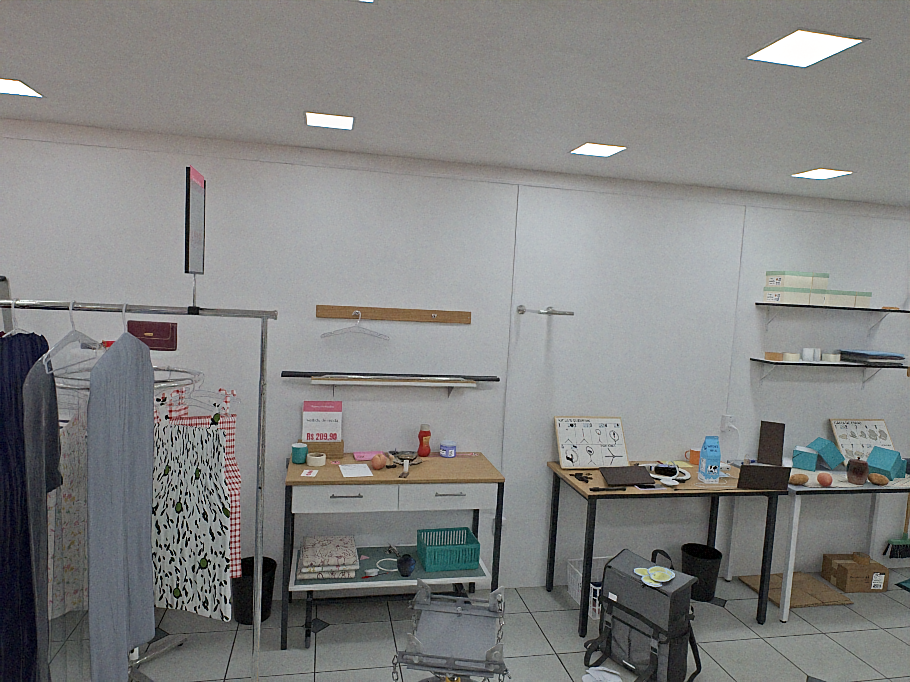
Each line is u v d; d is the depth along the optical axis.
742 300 3.875
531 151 3.063
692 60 1.808
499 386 3.599
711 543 3.917
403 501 3.039
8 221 2.998
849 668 3.083
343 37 1.775
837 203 3.950
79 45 1.948
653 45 1.716
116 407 1.664
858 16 1.485
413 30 1.701
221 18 1.689
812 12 1.477
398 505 3.036
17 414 1.735
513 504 3.689
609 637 3.027
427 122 2.632
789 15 1.498
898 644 3.332
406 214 3.391
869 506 4.235
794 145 2.689
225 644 3.007
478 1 1.511
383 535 3.541
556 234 3.581
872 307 4.082
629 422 3.795
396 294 3.422
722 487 3.363
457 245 3.467
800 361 3.833
